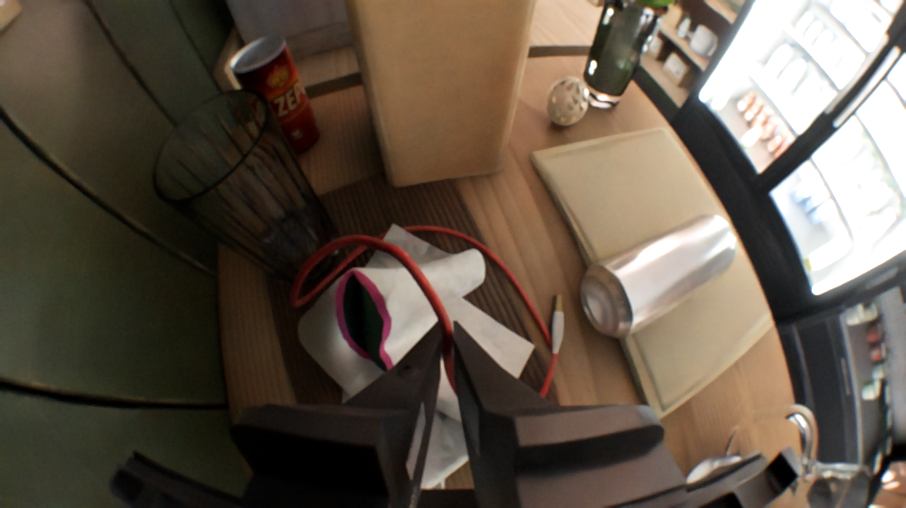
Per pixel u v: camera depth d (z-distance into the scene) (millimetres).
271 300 243
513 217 279
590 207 273
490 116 227
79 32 78
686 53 1312
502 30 159
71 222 95
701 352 217
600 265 203
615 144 305
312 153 310
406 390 74
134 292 144
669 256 191
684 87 1614
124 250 141
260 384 218
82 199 105
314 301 244
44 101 64
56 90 72
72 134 93
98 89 111
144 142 170
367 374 198
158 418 129
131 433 101
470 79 192
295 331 233
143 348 139
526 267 261
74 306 90
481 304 244
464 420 93
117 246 135
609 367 226
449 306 238
